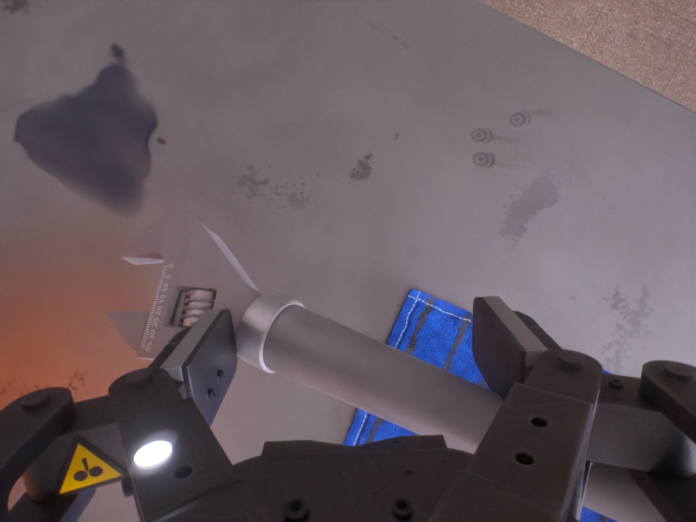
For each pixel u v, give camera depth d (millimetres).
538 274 268
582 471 71
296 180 268
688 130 268
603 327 268
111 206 267
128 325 164
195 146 267
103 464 89
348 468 67
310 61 267
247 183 268
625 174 268
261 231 268
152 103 267
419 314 264
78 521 268
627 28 1168
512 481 56
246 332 136
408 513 58
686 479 84
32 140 267
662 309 268
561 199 268
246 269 268
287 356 131
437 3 267
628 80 268
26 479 86
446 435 111
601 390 89
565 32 1167
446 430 111
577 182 268
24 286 268
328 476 66
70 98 267
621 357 268
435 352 264
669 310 268
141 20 267
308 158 268
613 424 86
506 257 268
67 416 87
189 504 53
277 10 267
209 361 115
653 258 268
